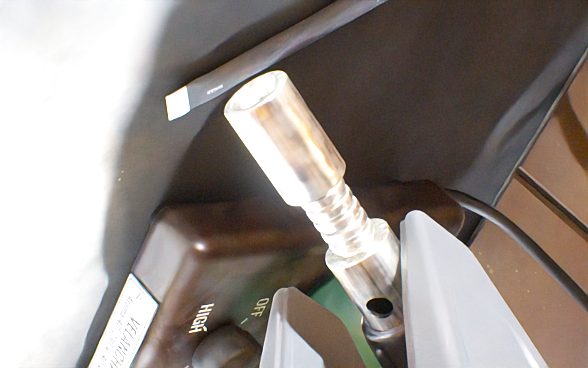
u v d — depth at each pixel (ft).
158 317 1.506
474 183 2.045
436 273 0.523
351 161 1.765
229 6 1.402
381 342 0.555
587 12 1.933
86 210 1.464
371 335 0.558
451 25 1.711
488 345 0.526
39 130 1.331
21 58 1.250
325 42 1.555
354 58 1.615
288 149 0.512
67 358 1.625
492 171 2.059
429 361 0.492
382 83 1.692
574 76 2.012
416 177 1.910
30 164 1.355
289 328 0.577
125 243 1.552
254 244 1.522
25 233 1.420
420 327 0.506
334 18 1.499
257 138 0.510
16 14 1.209
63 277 1.515
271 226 1.556
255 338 1.651
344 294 1.639
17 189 1.366
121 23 1.310
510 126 2.002
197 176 1.560
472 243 2.140
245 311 1.591
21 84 1.272
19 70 1.258
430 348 0.495
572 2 1.884
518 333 0.552
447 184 1.987
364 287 0.543
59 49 1.276
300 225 1.590
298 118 0.511
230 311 1.568
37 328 1.544
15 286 1.467
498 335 0.538
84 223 1.477
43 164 1.368
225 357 1.540
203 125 1.505
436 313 0.505
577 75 2.003
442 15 1.682
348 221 0.534
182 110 1.441
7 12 1.200
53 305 1.536
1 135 1.299
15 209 1.384
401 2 1.604
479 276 0.558
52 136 1.350
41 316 1.534
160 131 1.461
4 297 1.466
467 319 0.524
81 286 1.549
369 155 1.785
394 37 1.643
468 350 0.510
